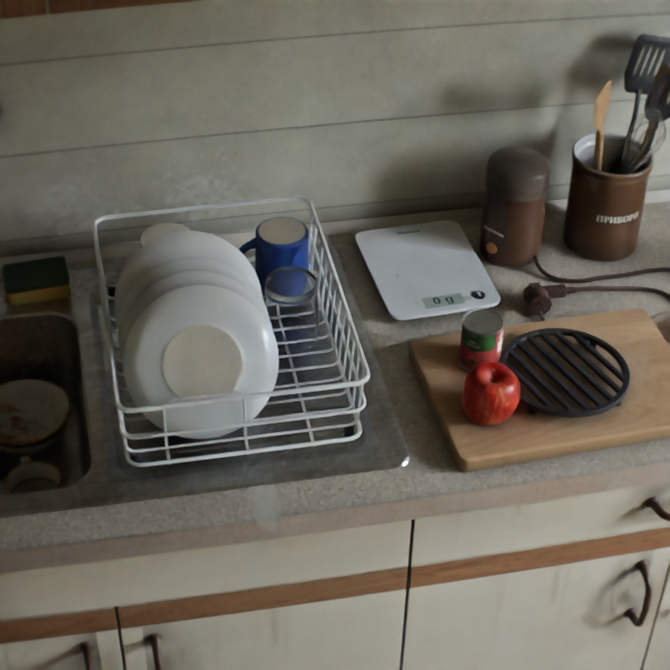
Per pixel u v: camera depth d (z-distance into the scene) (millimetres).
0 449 2086
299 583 1929
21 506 1775
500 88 2159
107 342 1841
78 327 2053
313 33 2035
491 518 1927
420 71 2112
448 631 2065
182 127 2089
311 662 2045
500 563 1989
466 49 2104
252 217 2216
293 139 2142
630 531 2013
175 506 1789
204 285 1825
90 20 1949
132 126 2070
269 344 1844
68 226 2155
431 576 1976
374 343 2043
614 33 2137
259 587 1921
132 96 2039
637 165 2089
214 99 2070
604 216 2152
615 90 2204
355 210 2248
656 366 1984
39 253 2170
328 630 2007
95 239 2011
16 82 1984
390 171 2215
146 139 2089
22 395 2117
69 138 2060
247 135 2121
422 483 1830
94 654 1939
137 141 2087
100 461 1843
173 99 2056
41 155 2067
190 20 1982
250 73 2056
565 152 2260
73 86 2008
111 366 1804
